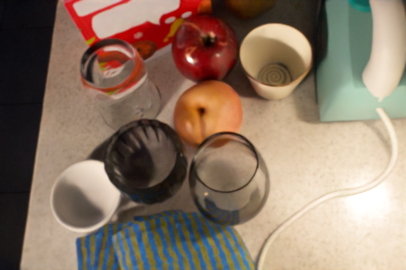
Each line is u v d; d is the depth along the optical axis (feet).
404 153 1.726
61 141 1.859
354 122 1.790
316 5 2.015
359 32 1.655
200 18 1.704
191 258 1.506
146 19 1.738
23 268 1.673
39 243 1.704
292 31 1.735
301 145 1.771
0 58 5.238
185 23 1.705
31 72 5.131
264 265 1.610
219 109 1.582
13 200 4.563
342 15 1.704
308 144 1.770
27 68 5.156
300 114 1.821
